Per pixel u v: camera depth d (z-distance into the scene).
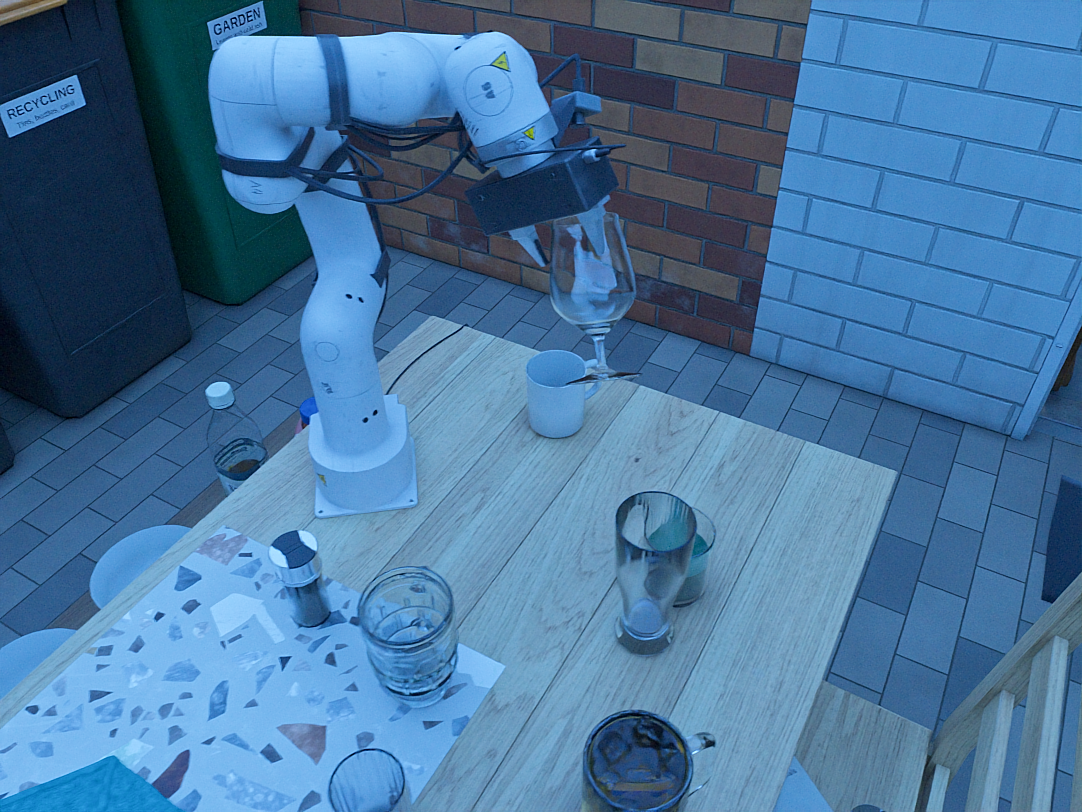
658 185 2.330
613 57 2.179
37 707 0.914
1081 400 2.352
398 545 1.075
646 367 2.482
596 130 2.326
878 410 2.332
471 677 0.936
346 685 0.930
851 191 2.077
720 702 0.911
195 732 0.891
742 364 2.487
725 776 0.851
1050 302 1.996
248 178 0.836
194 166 2.381
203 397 2.407
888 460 2.190
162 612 1.003
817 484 1.143
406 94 0.776
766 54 1.989
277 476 1.166
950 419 2.302
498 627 0.984
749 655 0.952
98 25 1.975
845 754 1.147
